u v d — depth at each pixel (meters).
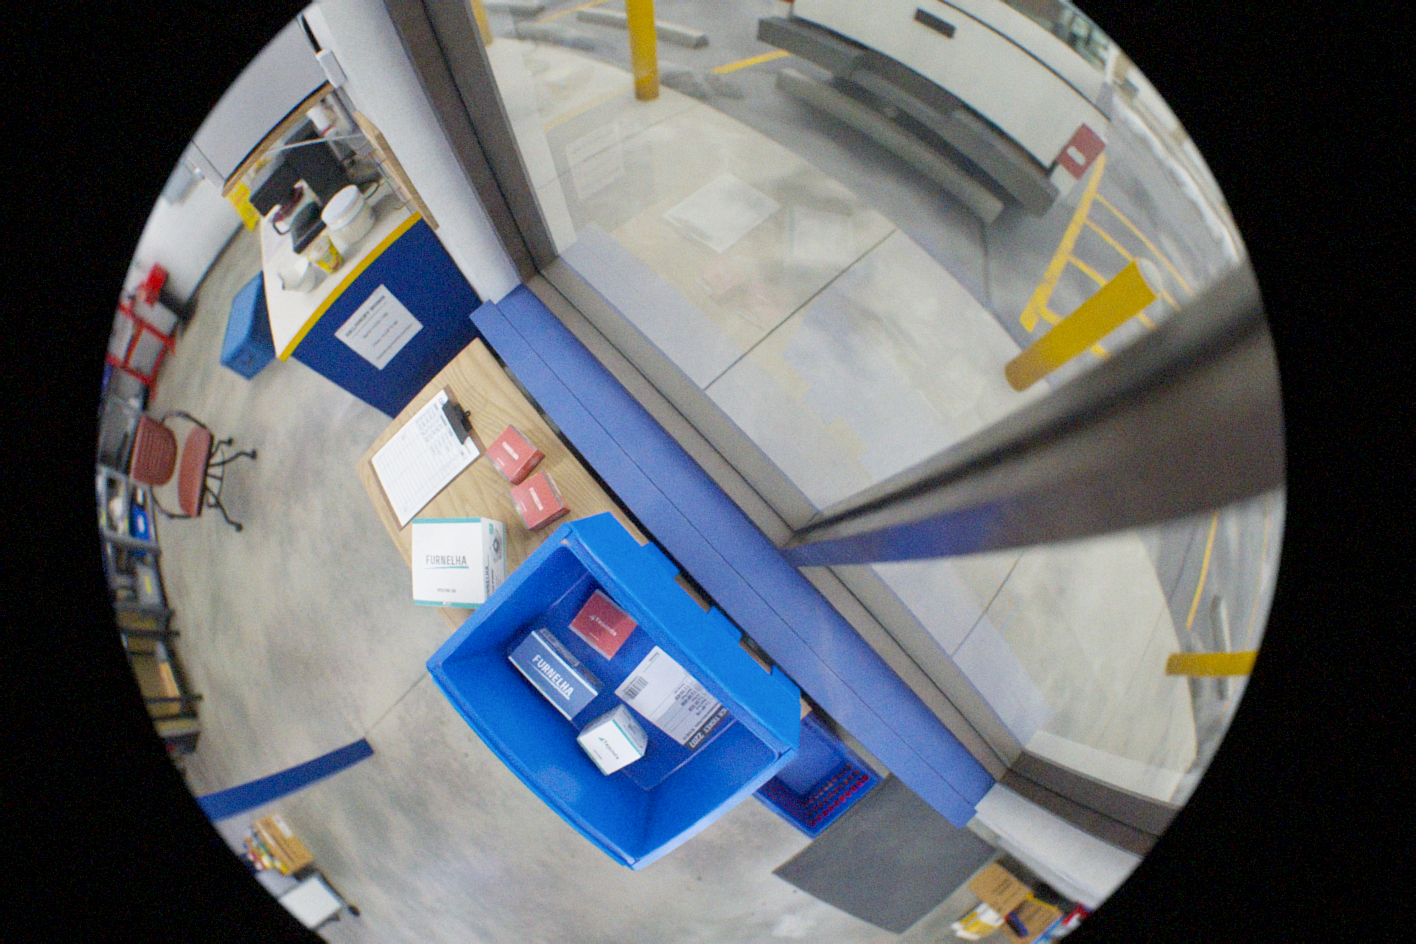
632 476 0.901
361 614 1.527
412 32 0.277
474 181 0.620
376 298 1.033
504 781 1.390
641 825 0.663
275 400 1.760
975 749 0.721
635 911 1.234
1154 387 0.107
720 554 0.869
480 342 1.030
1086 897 0.430
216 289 2.054
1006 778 0.678
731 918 1.224
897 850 1.288
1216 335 0.062
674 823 0.613
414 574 0.782
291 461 1.679
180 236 1.400
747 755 0.679
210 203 1.567
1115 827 0.270
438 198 0.626
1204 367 0.072
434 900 1.159
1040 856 0.430
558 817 1.359
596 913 1.222
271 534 1.590
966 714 0.737
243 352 1.566
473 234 0.768
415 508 0.930
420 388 1.505
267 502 1.628
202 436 1.230
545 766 0.639
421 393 1.001
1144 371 0.111
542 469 0.959
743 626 0.837
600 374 0.949
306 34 0.308
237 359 1.580
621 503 1.648
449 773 1.382
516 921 1.173
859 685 0.807
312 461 1.679
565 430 0.922
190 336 1.955
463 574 0.785
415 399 0.998
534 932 1.158
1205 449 0.068
